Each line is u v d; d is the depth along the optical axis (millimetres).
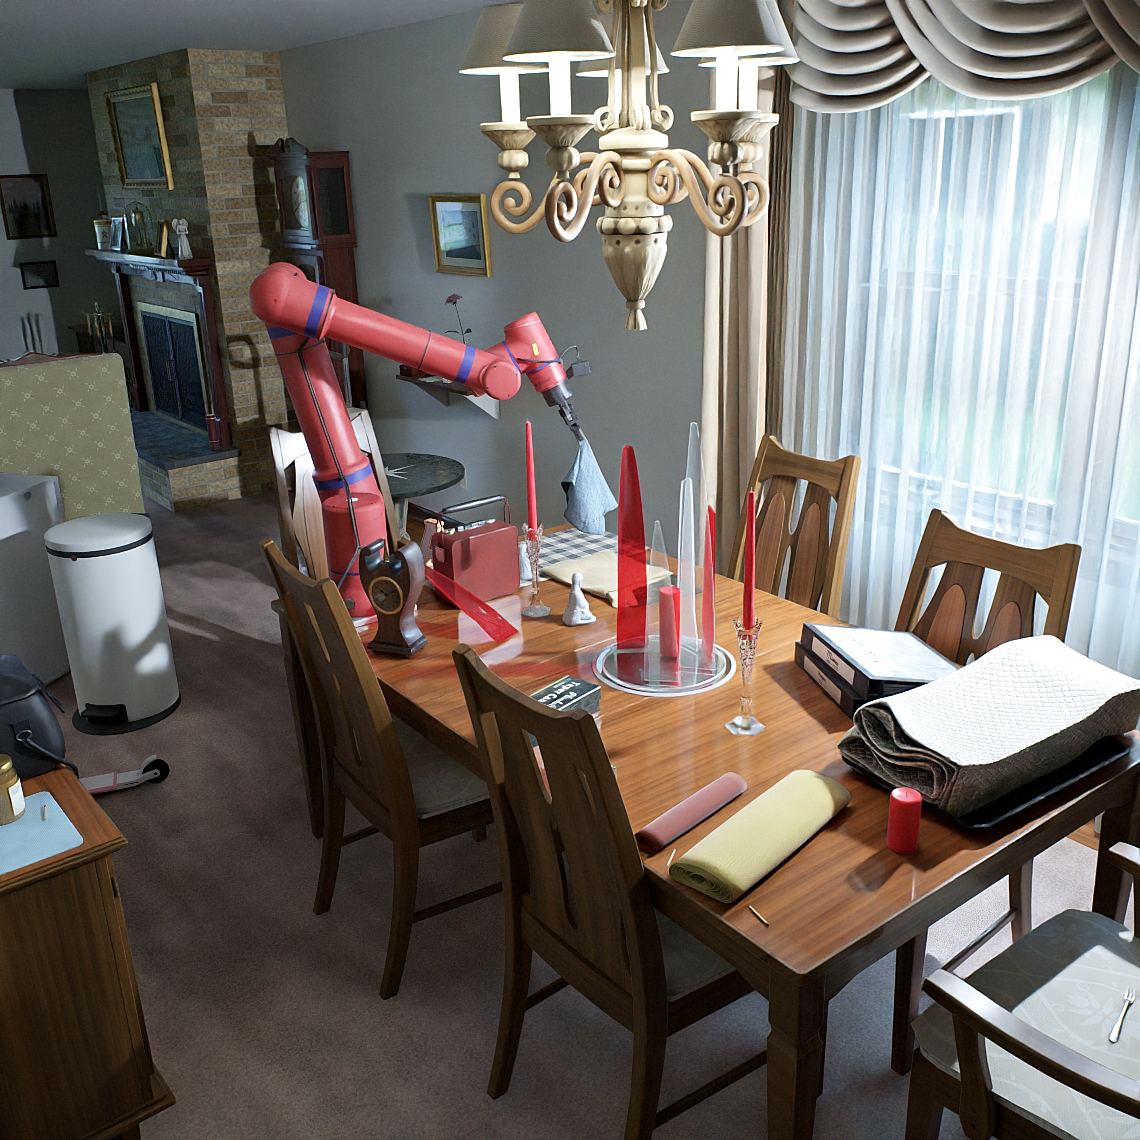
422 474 4485
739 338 3687
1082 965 1952
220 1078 2409
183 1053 2481
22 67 6604
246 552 5702
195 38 5435
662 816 1933
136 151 6686
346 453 2936
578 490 3061
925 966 2669
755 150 2124
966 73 2849
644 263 2090
